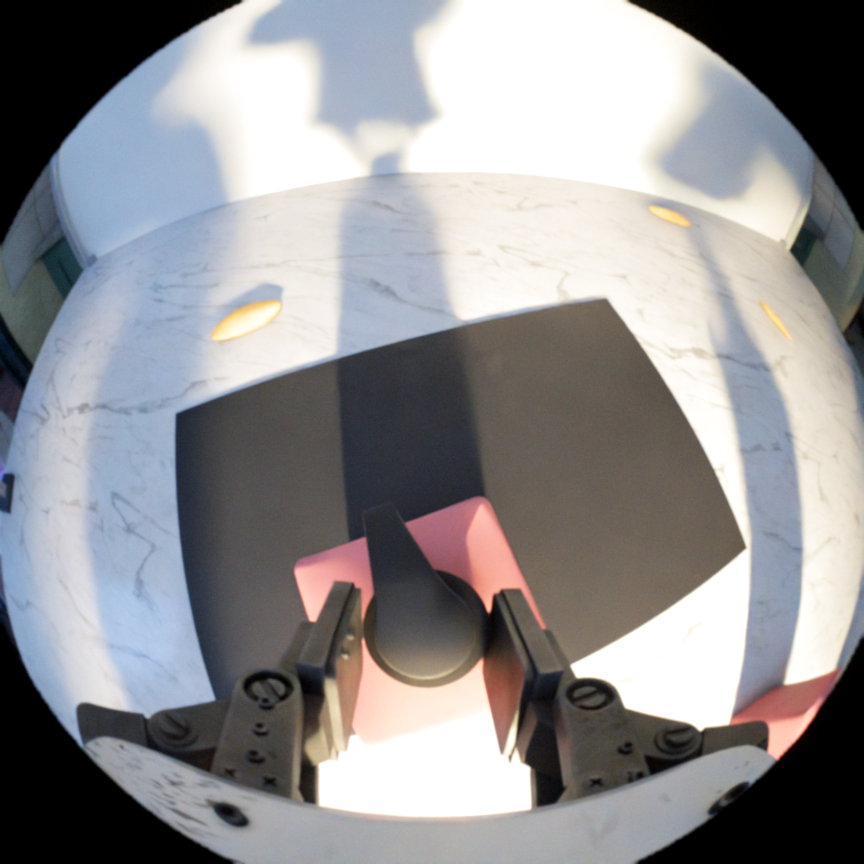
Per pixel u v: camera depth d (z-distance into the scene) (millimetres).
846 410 325
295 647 74
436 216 440
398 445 293
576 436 297
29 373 527
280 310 363
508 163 497
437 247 407
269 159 439
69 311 405
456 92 380
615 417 306
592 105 382
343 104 380
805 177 309
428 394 313
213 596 235
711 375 334
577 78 338
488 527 138
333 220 439
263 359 334
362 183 490
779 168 348
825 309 449
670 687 204
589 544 258
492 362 329
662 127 389
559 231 433
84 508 259
